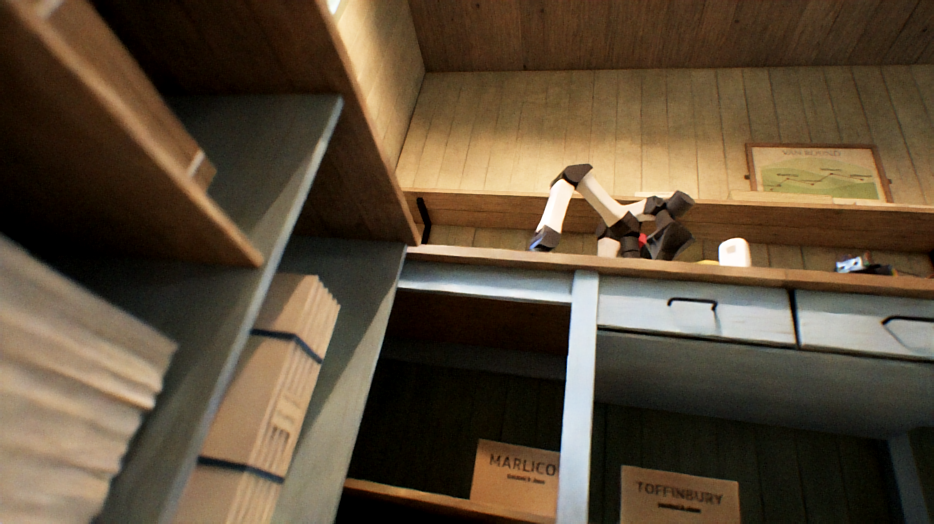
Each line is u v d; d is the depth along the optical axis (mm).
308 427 1136
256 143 906
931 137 2128
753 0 2231
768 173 2157
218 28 864
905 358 1120
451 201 2140
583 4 2387
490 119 2618
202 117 972
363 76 2109
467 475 1738
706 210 1894
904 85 2292
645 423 1731
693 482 1235
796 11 2237
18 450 478
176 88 1010
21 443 480
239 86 973
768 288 1215
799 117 2296
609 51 2571
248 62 917
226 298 738
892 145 2140
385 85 2343
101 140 546
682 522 1197
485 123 2609
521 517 1089
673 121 2407
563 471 1067
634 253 1590
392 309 1767
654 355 1299
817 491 1548
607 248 1775
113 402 578
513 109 2629
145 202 646
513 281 1345
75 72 463
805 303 1182
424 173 2498
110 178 611
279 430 875
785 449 1621
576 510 1025
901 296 1157
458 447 1791
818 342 1131
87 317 540
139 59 961
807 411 1435
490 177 2415
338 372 1194
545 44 2604
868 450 1582
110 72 595
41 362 493
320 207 1288
